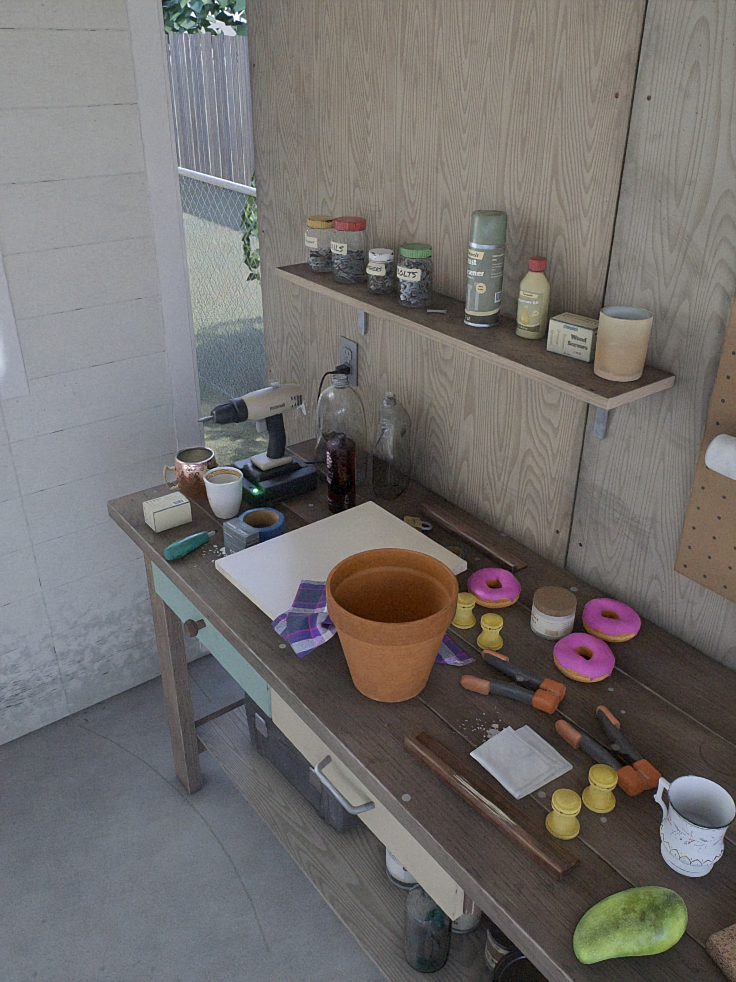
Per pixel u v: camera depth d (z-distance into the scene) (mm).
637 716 1338
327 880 1834
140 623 2569
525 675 1385
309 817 1979
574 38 1334
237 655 1606
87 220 2002
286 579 1546
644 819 1164
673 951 997
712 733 1308
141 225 2086
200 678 2684
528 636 1510
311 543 1654
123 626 2535
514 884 1072
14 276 1952
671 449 1413
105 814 2219
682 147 1242
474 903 1199
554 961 985
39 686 2438
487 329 1552
